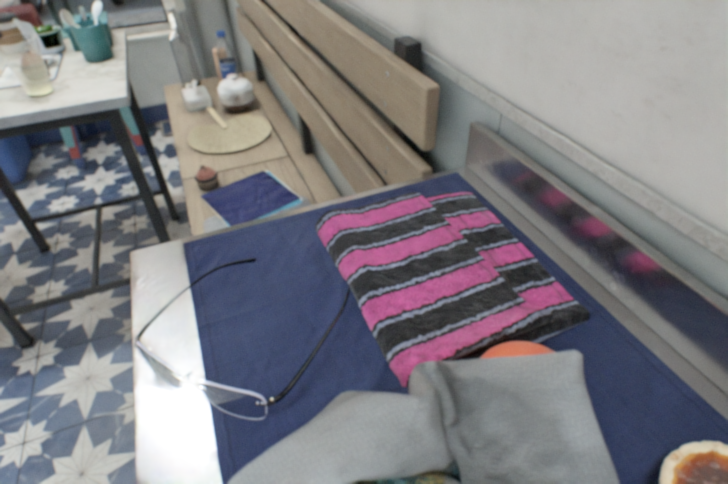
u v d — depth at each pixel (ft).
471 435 0.916
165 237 4.694
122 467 3.844
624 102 1.250
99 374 4.550
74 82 3.941
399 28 2.348
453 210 1.647
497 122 1.781
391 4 2.359
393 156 2.385
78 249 6.035
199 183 4.251
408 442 0.753
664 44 1.106
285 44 3.982
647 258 1.221
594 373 1.169
